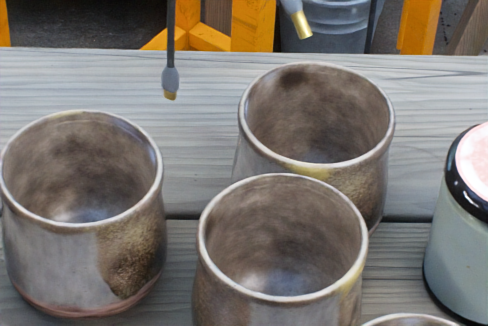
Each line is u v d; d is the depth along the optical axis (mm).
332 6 1970
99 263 677
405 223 782
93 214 758
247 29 1225
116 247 674
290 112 767
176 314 730
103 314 704
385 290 747
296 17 604
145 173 714
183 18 1848
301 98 760
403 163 815
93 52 872
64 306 696
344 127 772
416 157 819
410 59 880
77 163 735
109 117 709
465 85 865
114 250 675
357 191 711
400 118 842
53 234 660
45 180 735
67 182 746
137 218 668
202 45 1859
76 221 756
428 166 814
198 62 870
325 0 2168
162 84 754
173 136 823
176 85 750
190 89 852
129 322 725
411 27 1598
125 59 869
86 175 744
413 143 827
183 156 811
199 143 819
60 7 2198
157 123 830
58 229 656
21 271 694
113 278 687
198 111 839
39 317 725
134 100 843
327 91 755
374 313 736
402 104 851
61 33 2154
